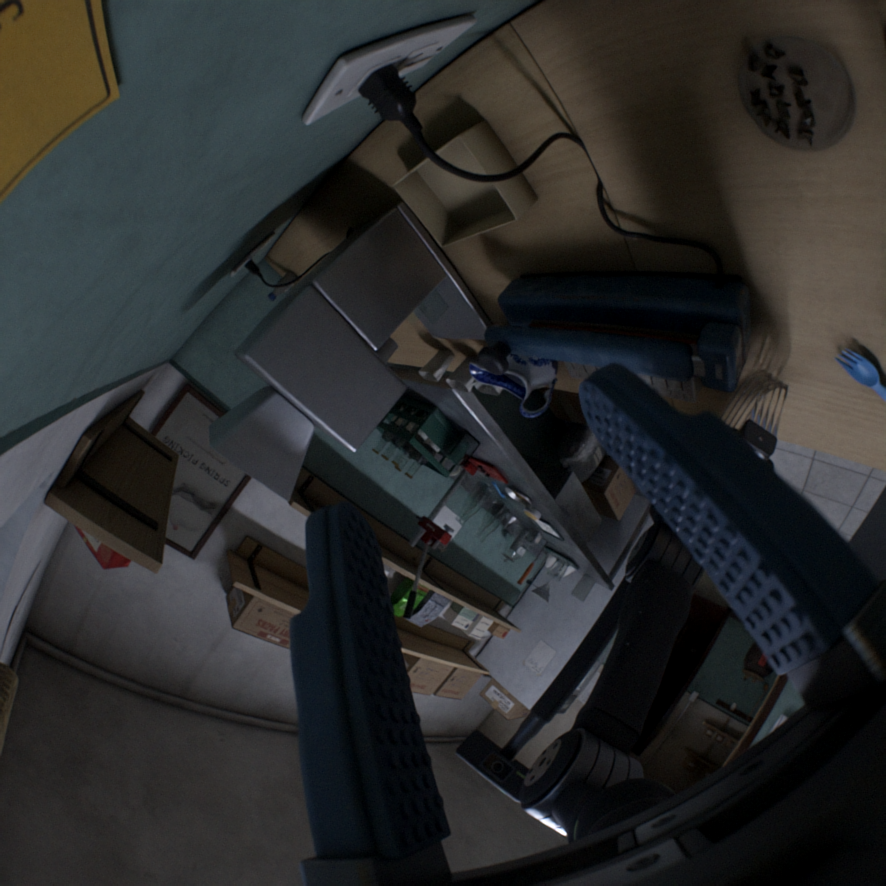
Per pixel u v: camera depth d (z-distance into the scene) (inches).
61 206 2.34
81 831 14.25
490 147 12.03
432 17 4.83
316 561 2.80
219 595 51.23
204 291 21.08
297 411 20.99
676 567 20.06
